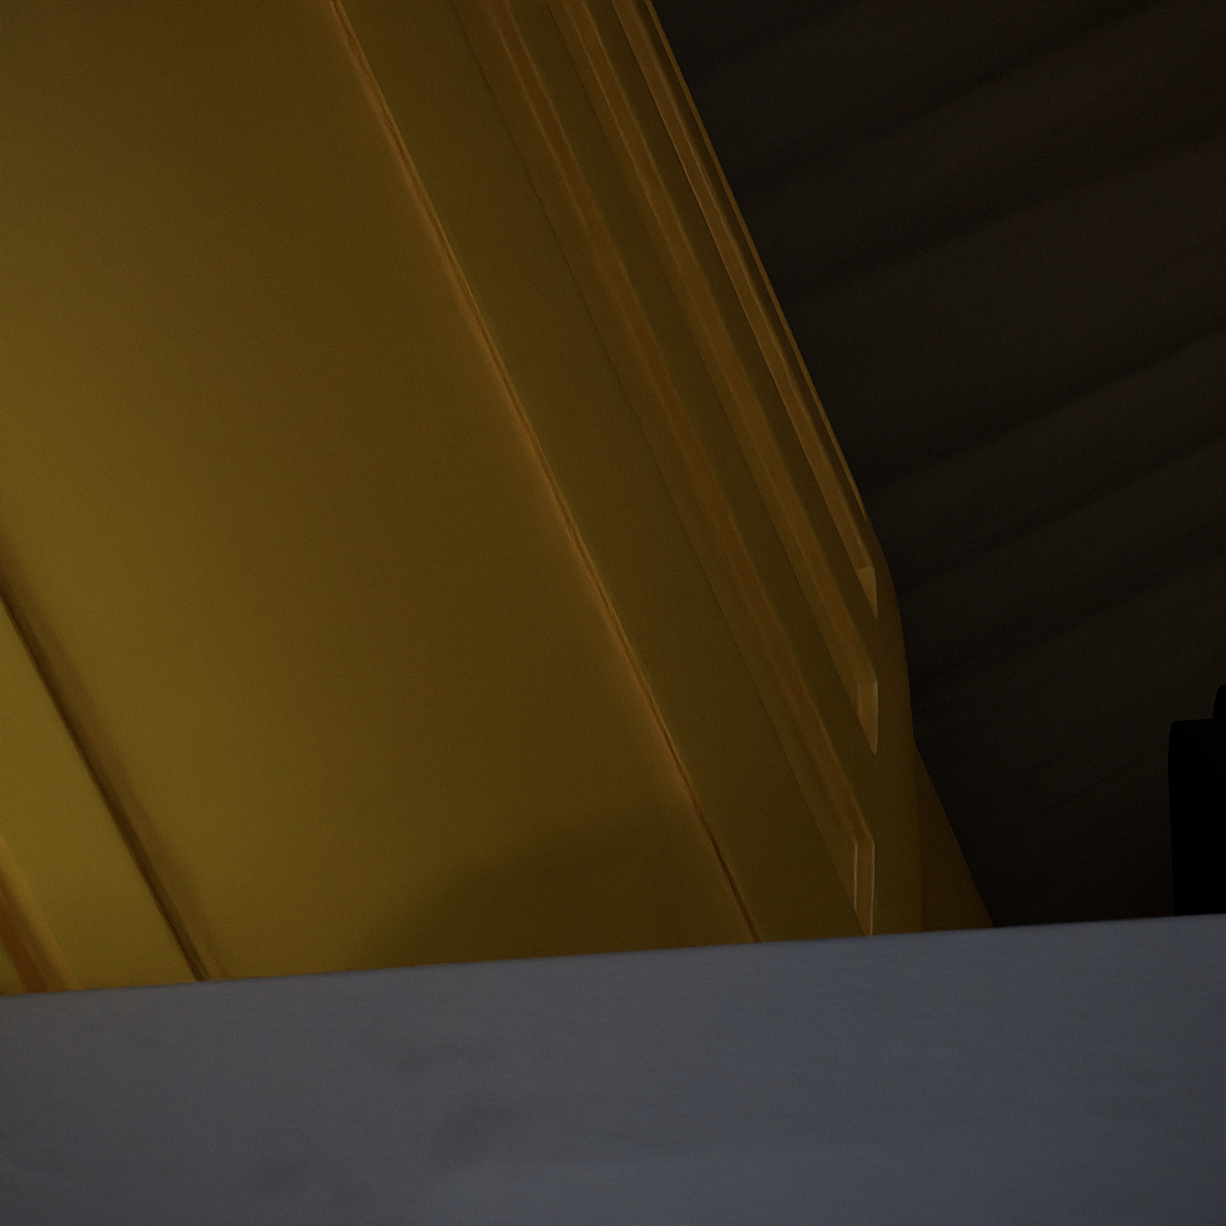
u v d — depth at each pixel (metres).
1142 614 0.155
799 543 0.112
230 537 0.100
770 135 0.148
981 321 0.152
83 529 0.100
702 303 0.110
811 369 0.150
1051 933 0.061
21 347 0.098
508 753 0.104
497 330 0.102
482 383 0.102
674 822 0.107
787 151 0.149
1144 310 0.153
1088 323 0.152
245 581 0.101
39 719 0.102
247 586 0.101
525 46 0.104
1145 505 0.154
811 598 0.113
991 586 0.154
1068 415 0.153
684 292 0.110
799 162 0.149
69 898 0.104
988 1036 0.055
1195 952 0.059
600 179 0.105
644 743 0.106
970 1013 0.057
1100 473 0.154
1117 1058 0.054
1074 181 0.151
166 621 0.101
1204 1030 0.055
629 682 0.105
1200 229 0.153
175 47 0.097
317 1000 0.060
